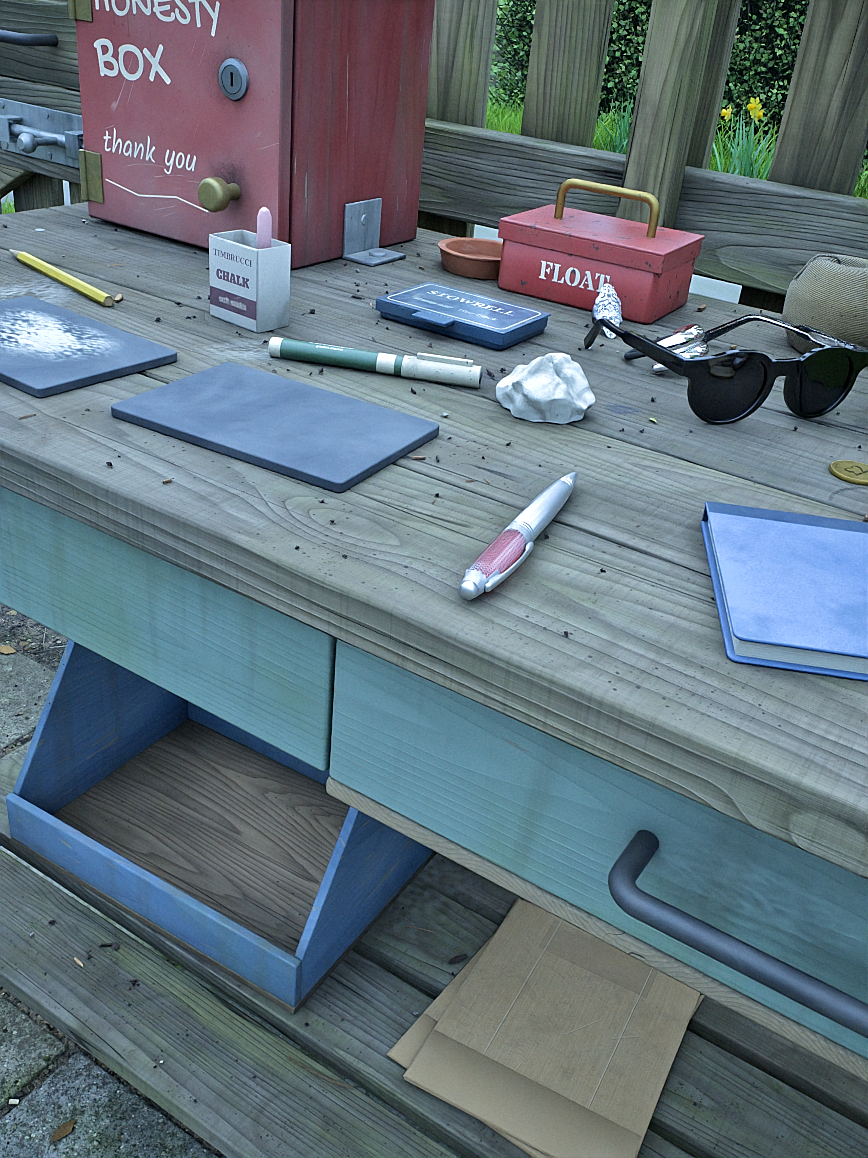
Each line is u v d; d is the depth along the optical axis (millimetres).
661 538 512
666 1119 835
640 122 920
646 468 583
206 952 917
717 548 481
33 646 1766
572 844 482
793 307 782
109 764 1097
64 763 1036
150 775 1108
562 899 505
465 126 1074
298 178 832
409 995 913
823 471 603
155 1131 1069
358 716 527
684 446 616
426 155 1081
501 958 948
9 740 1557
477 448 586
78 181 1307
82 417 572
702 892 452
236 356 678
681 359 622
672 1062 873
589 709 400
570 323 810
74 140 1248
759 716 393
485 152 1045
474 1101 827
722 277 967
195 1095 817
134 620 602
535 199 1036
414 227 989
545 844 491
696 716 390
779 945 441
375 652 451
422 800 526
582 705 401
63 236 894
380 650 449
